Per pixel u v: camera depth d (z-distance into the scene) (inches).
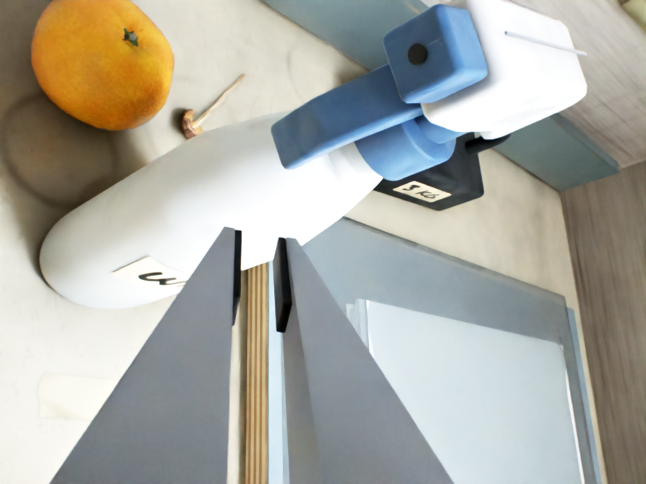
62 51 10.90
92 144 12.63
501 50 5.44
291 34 18.19
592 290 31.63
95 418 3.56
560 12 20.93
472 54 5.22
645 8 20.55
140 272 9.76
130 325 12.22
